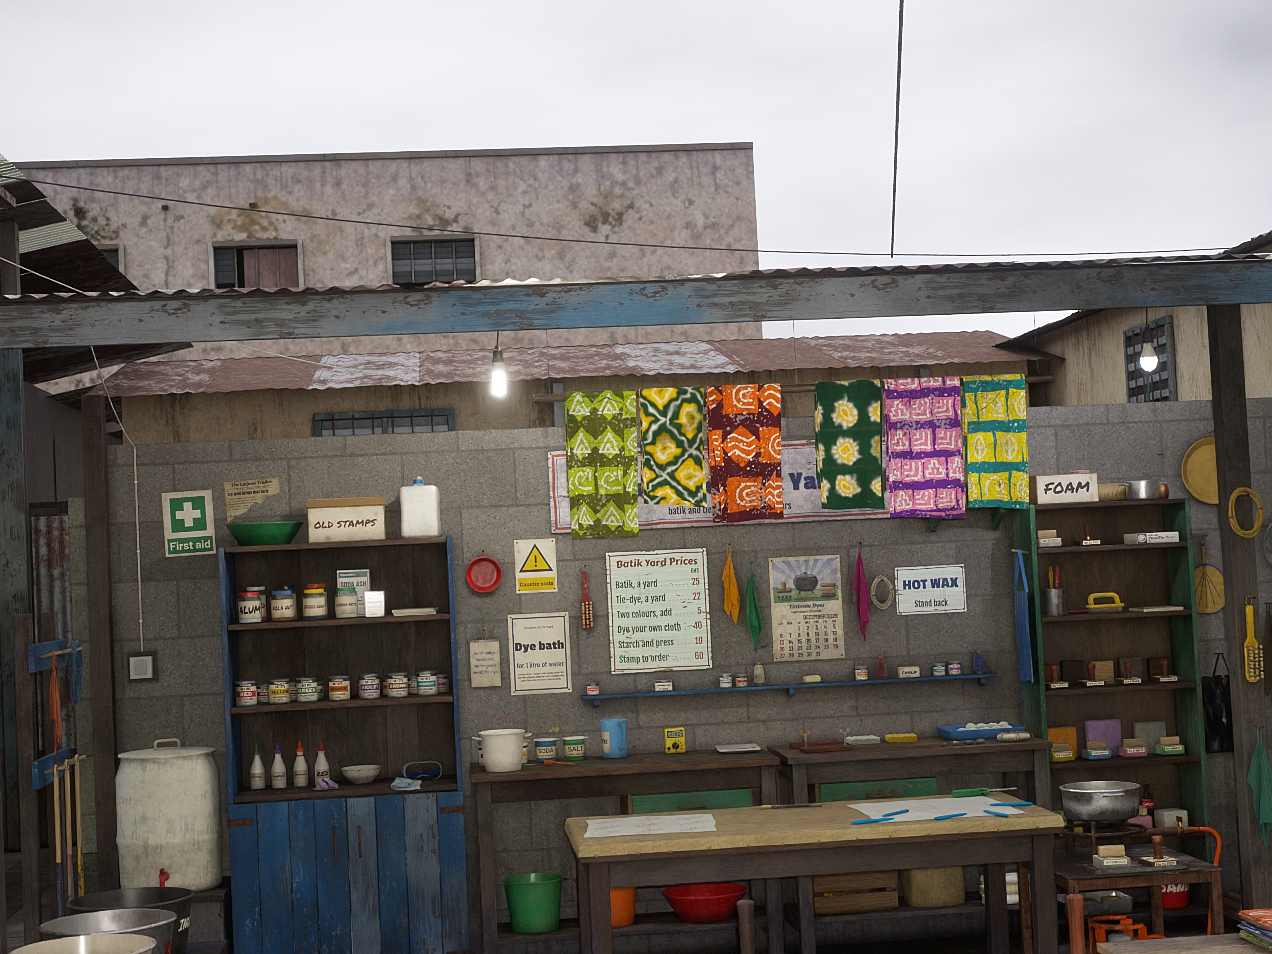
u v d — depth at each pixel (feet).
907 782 25.185
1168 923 27.023
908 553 26.941
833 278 19.292
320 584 25.714
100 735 25.469
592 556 26.512
